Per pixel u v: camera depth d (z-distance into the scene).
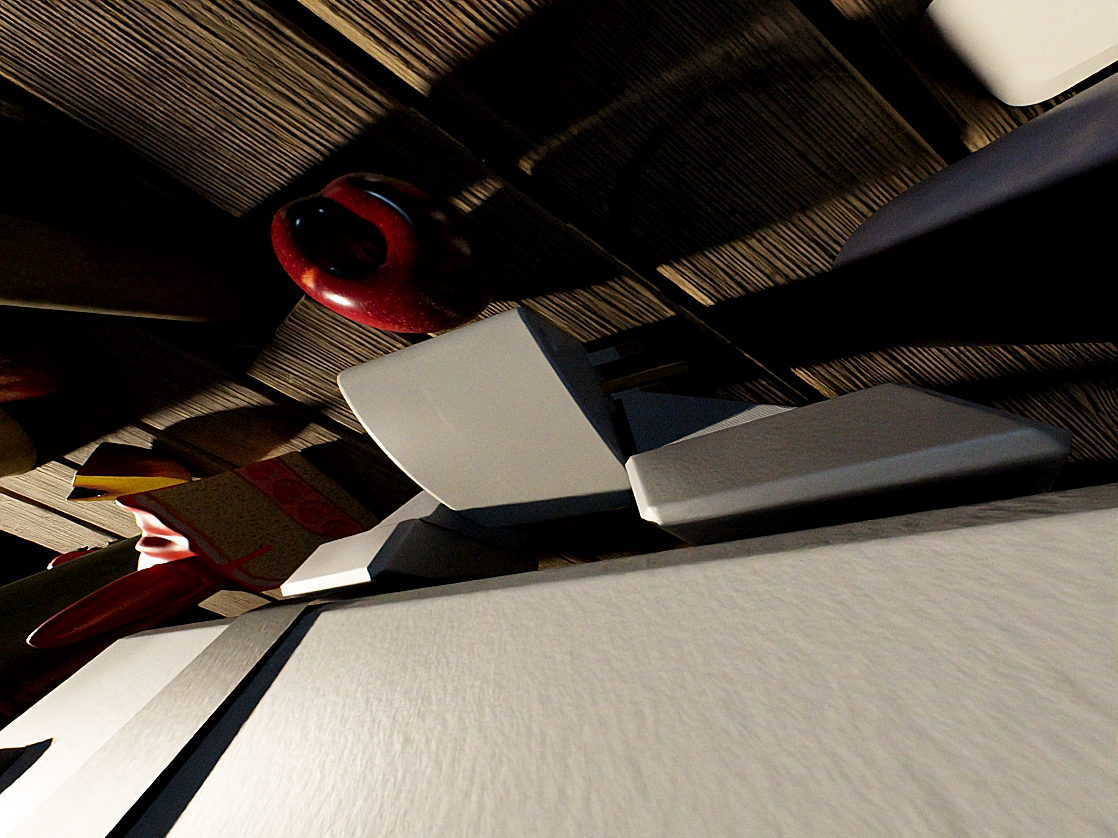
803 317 0.110
